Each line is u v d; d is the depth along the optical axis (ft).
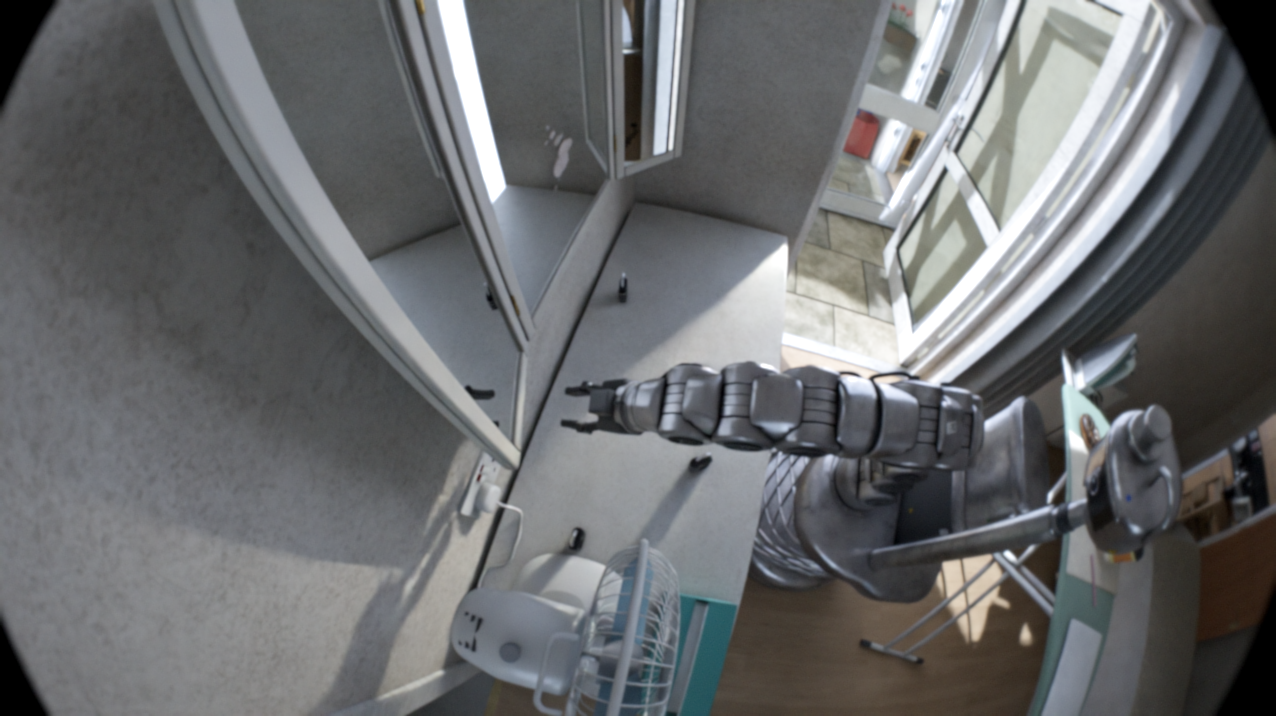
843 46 1.909
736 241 3.430
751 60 2.276
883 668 3.354
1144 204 1.013
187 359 0.416
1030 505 1.335
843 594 3.951
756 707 3.296
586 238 2.755
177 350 0.388
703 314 3.005
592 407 1.647
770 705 3.294
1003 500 1.536
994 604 3.491
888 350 5.757
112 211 0.177
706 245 3.392
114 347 0.236
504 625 1.065
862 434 1.113
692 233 3.469
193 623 0.349
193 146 0.304
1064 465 4.450
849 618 3.780
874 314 6.130
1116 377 1.823
